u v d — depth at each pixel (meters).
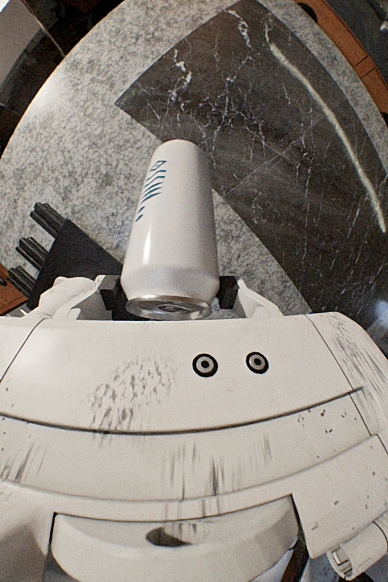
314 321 0.065
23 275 0.369
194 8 0.162
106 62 0.212
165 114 0.269
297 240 0.375
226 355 0.052
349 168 0.303
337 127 0.267
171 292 0.080
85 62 0.206
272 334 0.059
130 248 0.093
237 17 0.170
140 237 0.090
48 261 0.330
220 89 0.248
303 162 0.306
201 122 0.278
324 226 0.361
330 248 0.383
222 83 0.243
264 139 0.290
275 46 0.198
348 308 0.458
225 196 0.338
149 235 0.087
